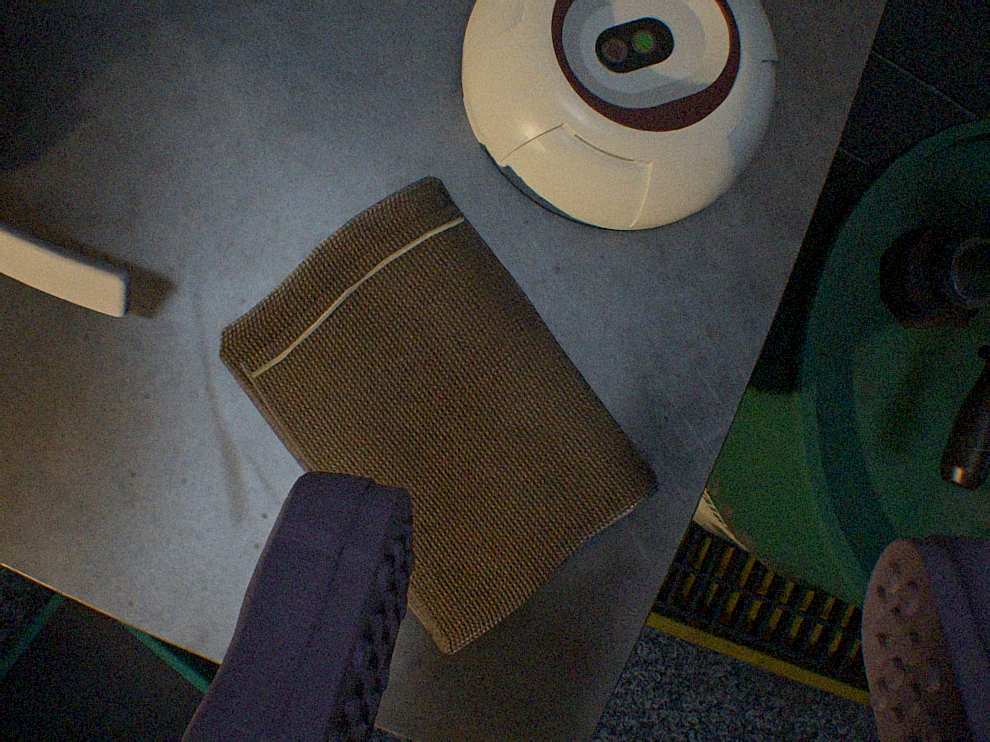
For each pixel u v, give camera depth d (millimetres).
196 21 230
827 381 478
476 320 225
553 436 227
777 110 251
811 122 253
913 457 486
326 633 62
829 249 465
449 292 223
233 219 233
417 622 241
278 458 235
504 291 228
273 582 65
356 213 237
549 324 244
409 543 79
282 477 235
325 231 236
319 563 67
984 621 61
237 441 234
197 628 233
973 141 489
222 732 54
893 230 482
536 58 208
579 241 244
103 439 229
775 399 500
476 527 225
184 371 232
